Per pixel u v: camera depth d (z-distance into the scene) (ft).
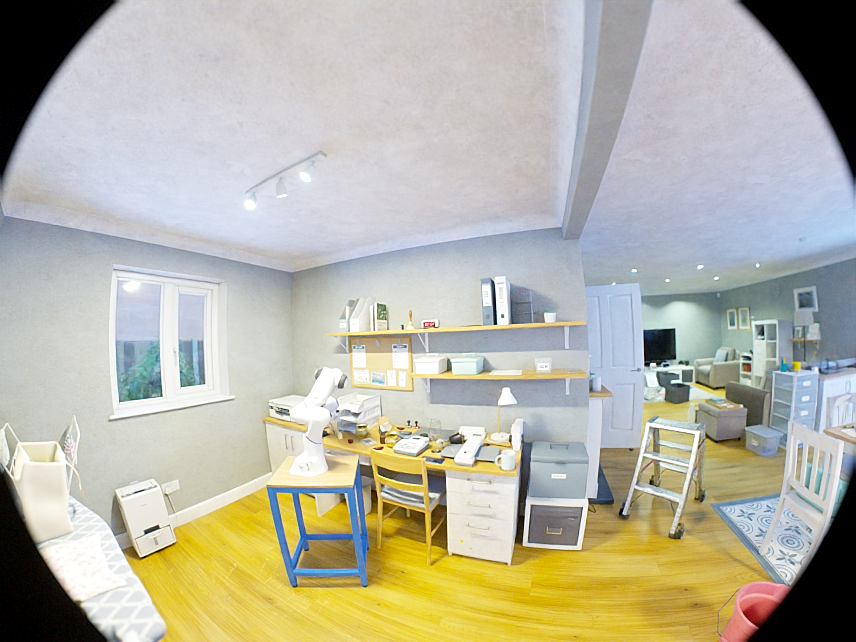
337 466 4.896
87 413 3.535
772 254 7.242
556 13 1.522
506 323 5.930
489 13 1.637
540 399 6.365
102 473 3.555
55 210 2.809
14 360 2.218
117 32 0.948
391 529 6.068
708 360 16.417
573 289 6.139
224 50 1.646
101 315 4.027
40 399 2.636
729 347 14.701
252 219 5.597
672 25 1.298
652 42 1.563
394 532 5.946
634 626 2.454
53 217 2.839
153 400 5.398
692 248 7.928
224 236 6.280
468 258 7.163
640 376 9.129
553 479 5.026
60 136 1.579
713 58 1.440
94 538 1.347
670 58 1.667
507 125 3.242
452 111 3.005
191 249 6.159
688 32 1.295
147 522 3.755
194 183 3.738
